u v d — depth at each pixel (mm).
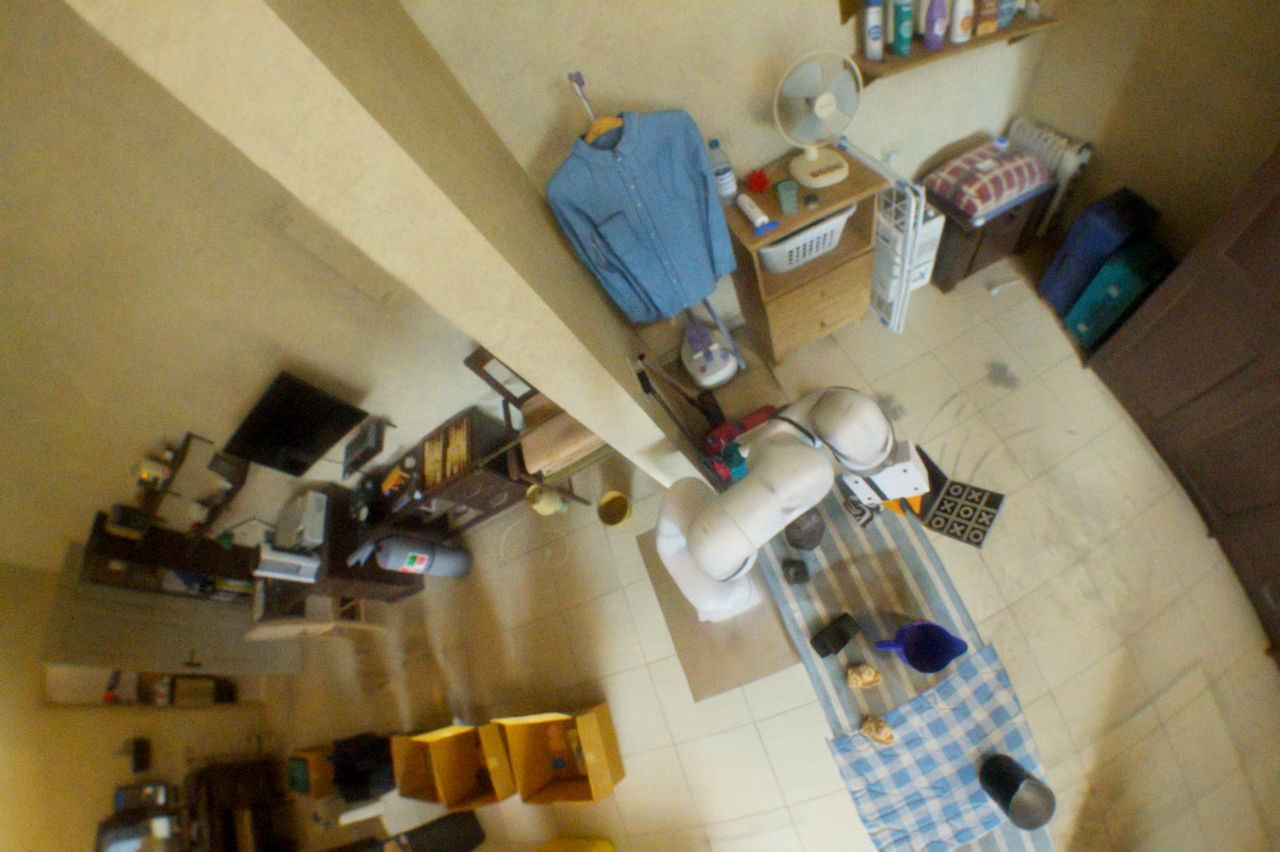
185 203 704
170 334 964
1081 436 1250
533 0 715
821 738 1282
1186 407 839
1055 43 925
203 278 901
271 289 1070
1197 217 769
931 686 607
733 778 1335
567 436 1598
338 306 1257
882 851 504
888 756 584
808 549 781
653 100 1059
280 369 1344
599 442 1655
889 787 557
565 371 804
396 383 1696
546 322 677
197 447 1418
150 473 1226
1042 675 1024
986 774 474
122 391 987
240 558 2175
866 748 608
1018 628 1132
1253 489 616
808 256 1469
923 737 573
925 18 819
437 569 2055
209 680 2855
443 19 681
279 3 197
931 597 673
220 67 198
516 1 705
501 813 1596
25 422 748
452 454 1930
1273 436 521
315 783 1850
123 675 2488
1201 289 649
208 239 822
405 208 421
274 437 1383
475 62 805
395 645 2317
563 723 1654
